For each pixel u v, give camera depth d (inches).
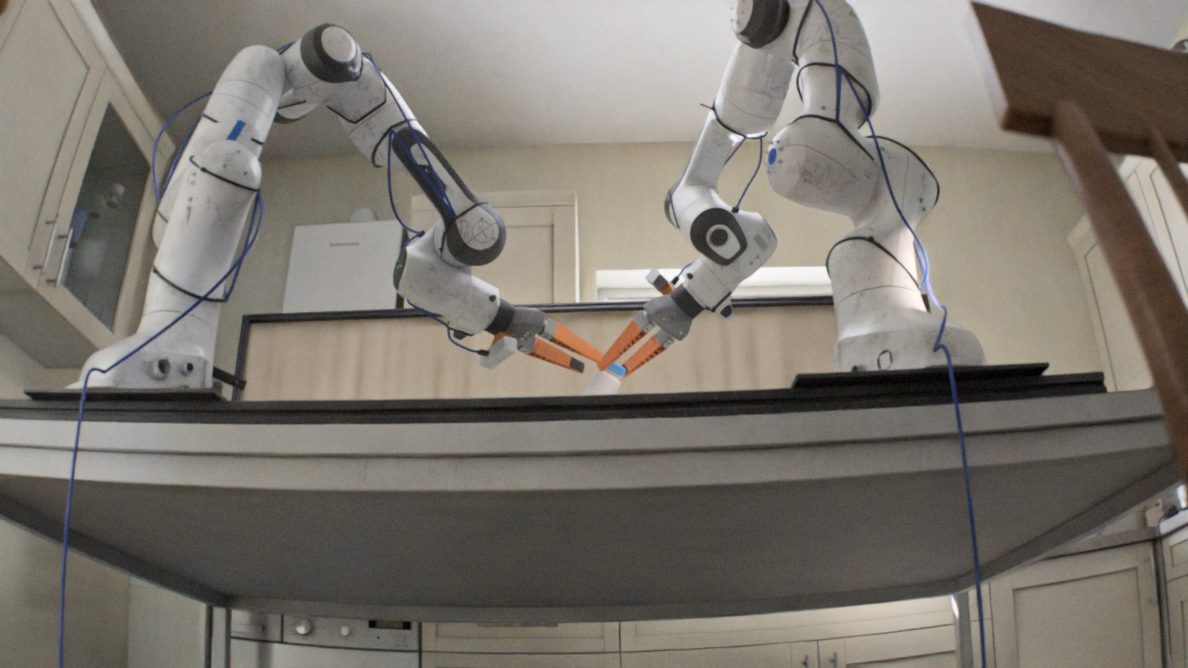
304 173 134.07
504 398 35.84
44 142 72.47
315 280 112.86
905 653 83.08
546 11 108.99
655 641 84.25
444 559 56.09
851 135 43.49
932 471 34.21
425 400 35.85
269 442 34.66
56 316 77.26
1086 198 13.48
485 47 114.80
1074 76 15.11
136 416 35.63
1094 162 13.47
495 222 56.57
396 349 92.91
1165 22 103.23
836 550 57.63
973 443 34.54
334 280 112.83
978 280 126.18
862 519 48.70
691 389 90.15
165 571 67.26
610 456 34.72
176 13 101.94
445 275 58.40
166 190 46.42
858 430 34.52
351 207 131.31
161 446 34.57
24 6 65.03
